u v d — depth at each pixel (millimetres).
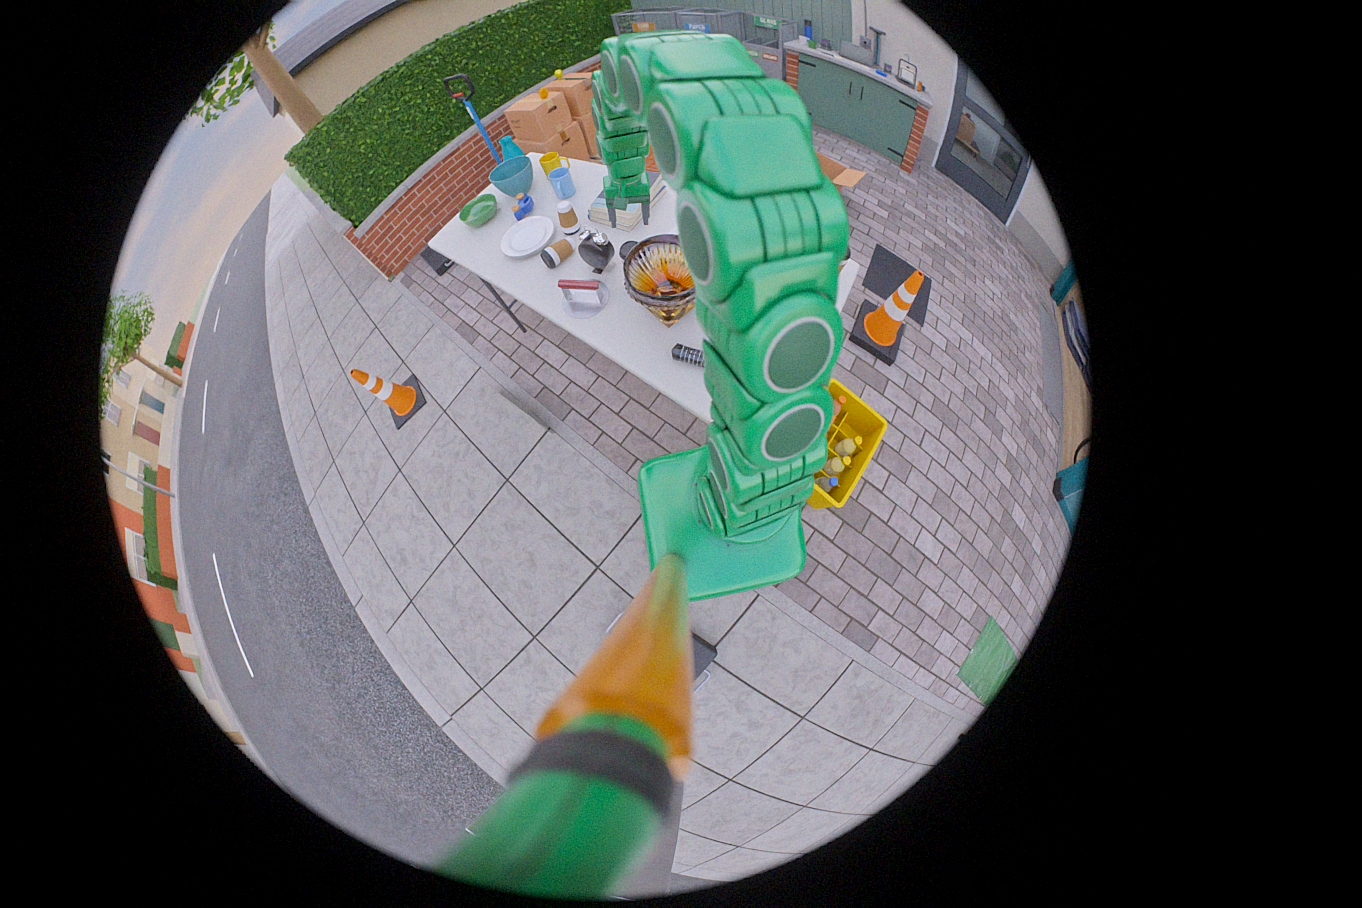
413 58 1469
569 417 1635
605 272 948
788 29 1496
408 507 1688
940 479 1037
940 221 1437
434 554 1552
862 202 1654
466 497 1622
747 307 205
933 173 1585
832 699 849
